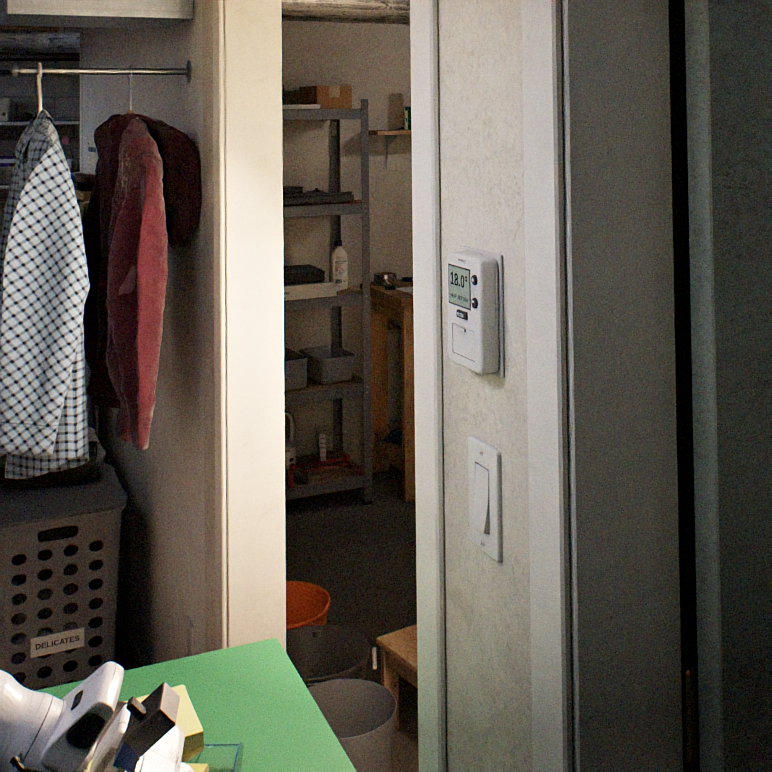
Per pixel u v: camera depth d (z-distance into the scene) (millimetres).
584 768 996
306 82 4898
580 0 1025
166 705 979
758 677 1038
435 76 1272
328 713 2555
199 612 2441
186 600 2570
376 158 5035
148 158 2256
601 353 1021
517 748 1098
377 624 3462
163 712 968
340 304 4507
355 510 4463
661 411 1049
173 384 2721
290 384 4446
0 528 2740
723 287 1035
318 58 4927
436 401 1259
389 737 2400
